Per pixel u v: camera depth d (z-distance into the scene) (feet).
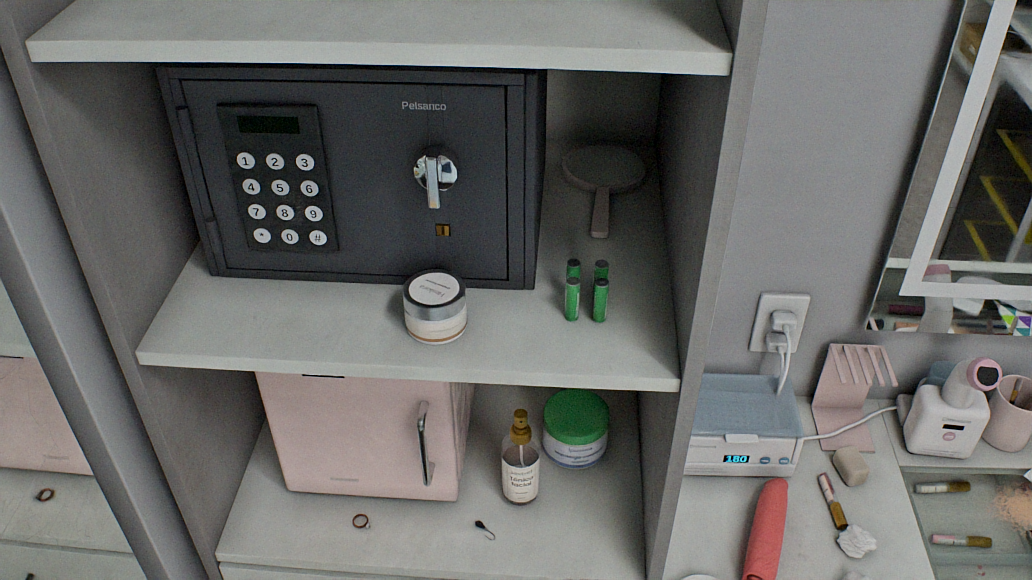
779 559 4.059
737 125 2.105
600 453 3.835
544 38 2.069
